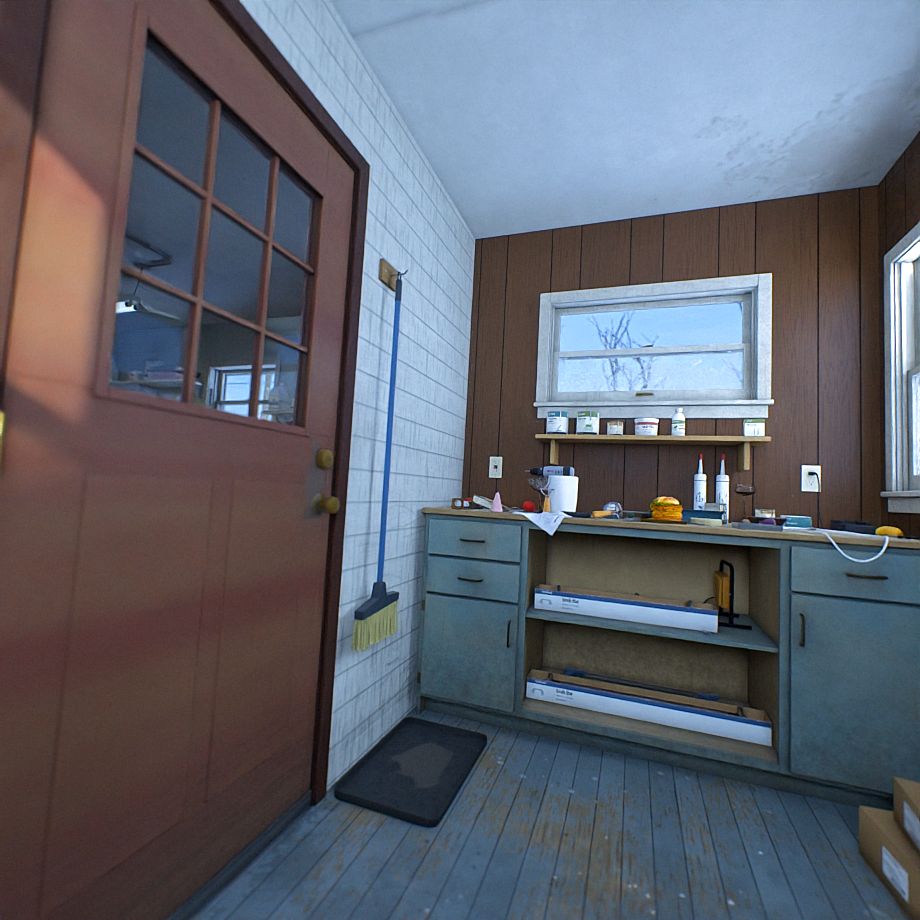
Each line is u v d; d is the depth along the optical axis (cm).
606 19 145.5
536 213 248.1
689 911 115.5
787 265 221.8
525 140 197.2
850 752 153.5
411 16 147.8
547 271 260.4
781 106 173.7
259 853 125.7
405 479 200.3
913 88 163.4
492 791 157.6
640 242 245.0
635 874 126.0
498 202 240.4
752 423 209.7
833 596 160.1
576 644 237.4
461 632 200.3
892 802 156.3
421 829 138.3
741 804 157.8
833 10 139.3
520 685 192.3
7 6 70.4
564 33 150.6
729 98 171.4
